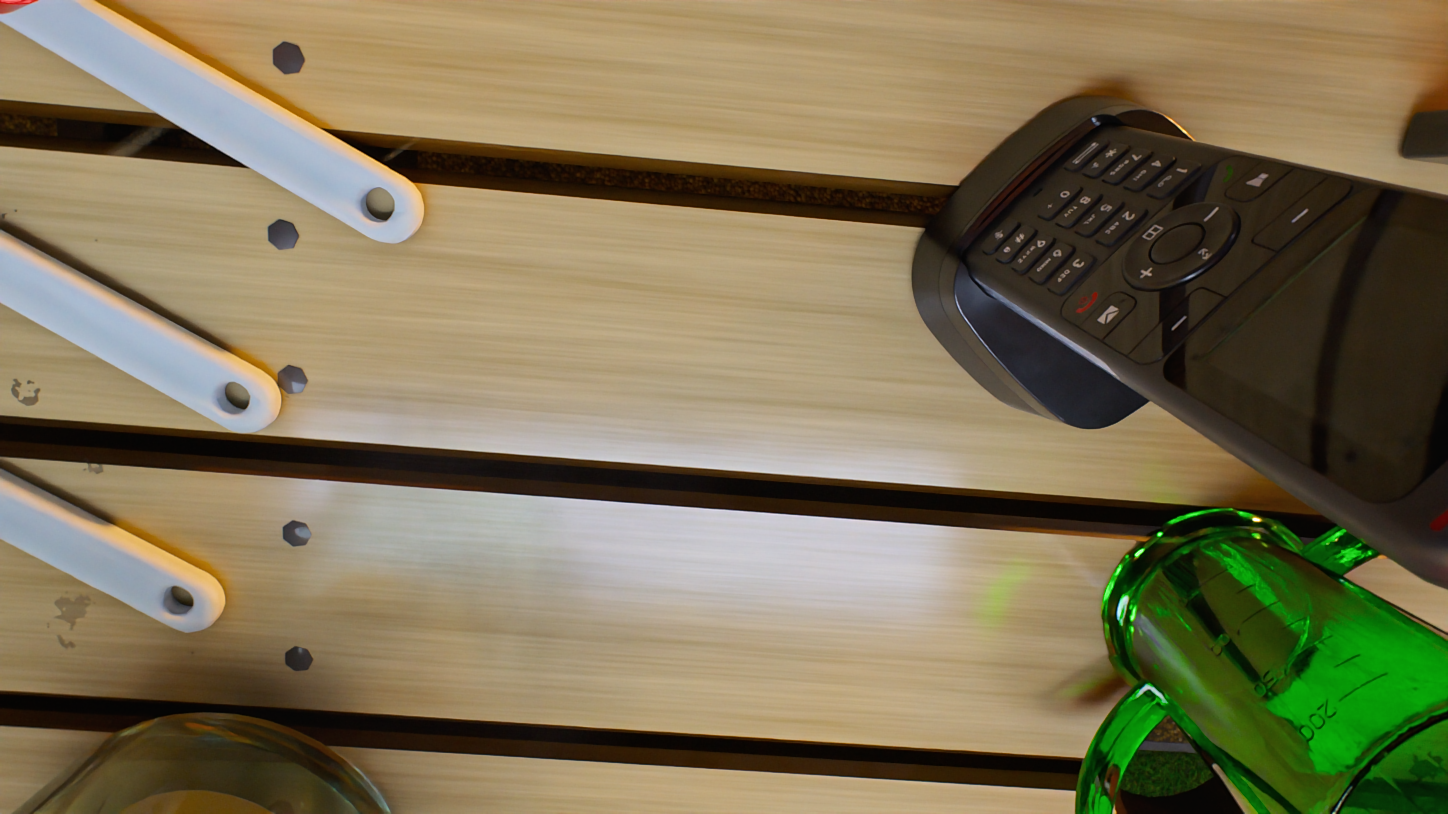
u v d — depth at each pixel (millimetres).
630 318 246
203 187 235
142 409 248
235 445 265
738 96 234
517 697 269
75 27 219
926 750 279
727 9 229
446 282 242
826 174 239
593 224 240
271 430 250
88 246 238
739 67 232
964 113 236
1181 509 265
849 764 280
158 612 253
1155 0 231
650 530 258
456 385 248
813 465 256
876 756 284
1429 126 230
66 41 220
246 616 261
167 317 242
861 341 249
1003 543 262
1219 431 137
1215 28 233
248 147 227
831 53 232
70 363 244
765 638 267
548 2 228
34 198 235
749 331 247
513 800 276
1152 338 157
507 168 962
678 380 250
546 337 246
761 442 254
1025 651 270
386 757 272
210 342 244
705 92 233
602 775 275
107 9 220
